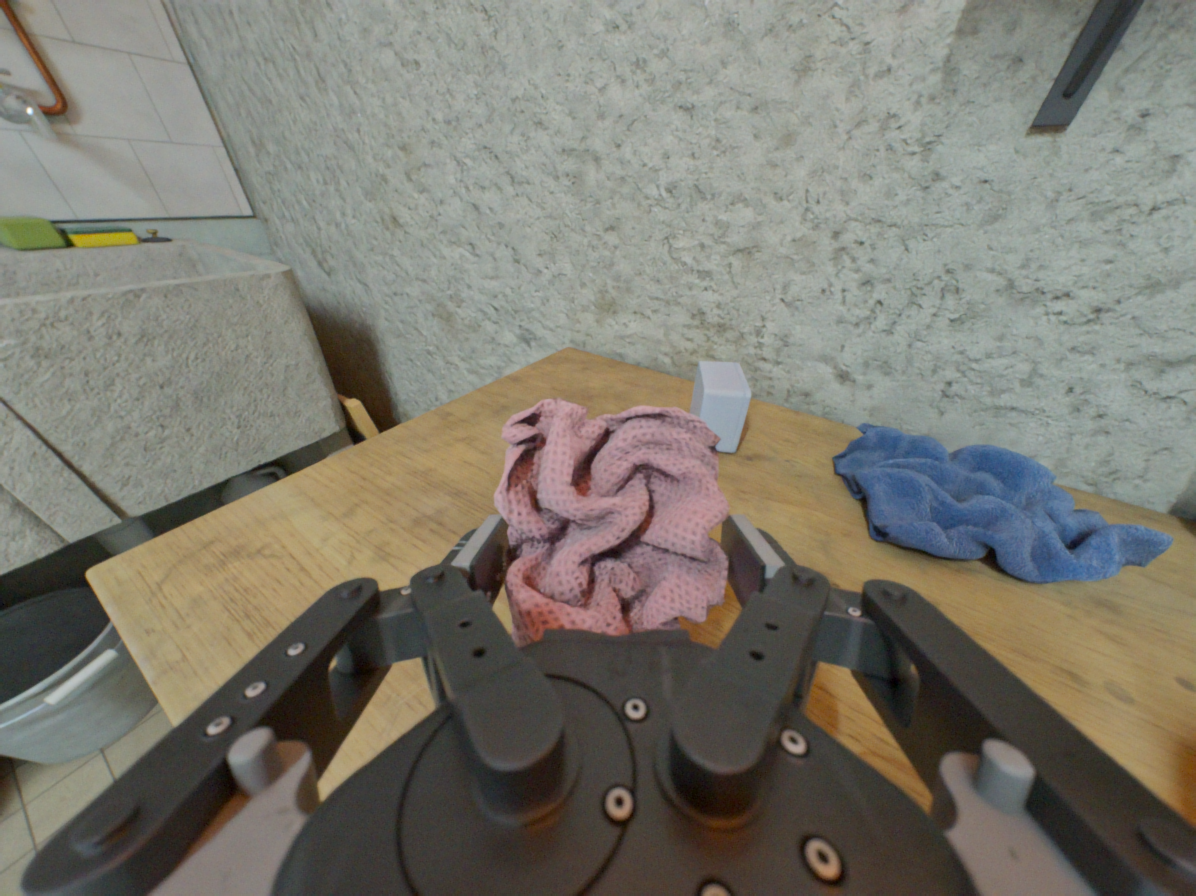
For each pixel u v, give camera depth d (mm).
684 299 548
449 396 999
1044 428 406
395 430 445
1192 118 284
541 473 128
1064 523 320
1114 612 287
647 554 144
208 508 1219
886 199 388
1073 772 51
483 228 682
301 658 72
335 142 783
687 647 75
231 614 257
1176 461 367
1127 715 230
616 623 123
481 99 572
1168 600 298
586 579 124
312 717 72
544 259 643
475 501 354
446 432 446
